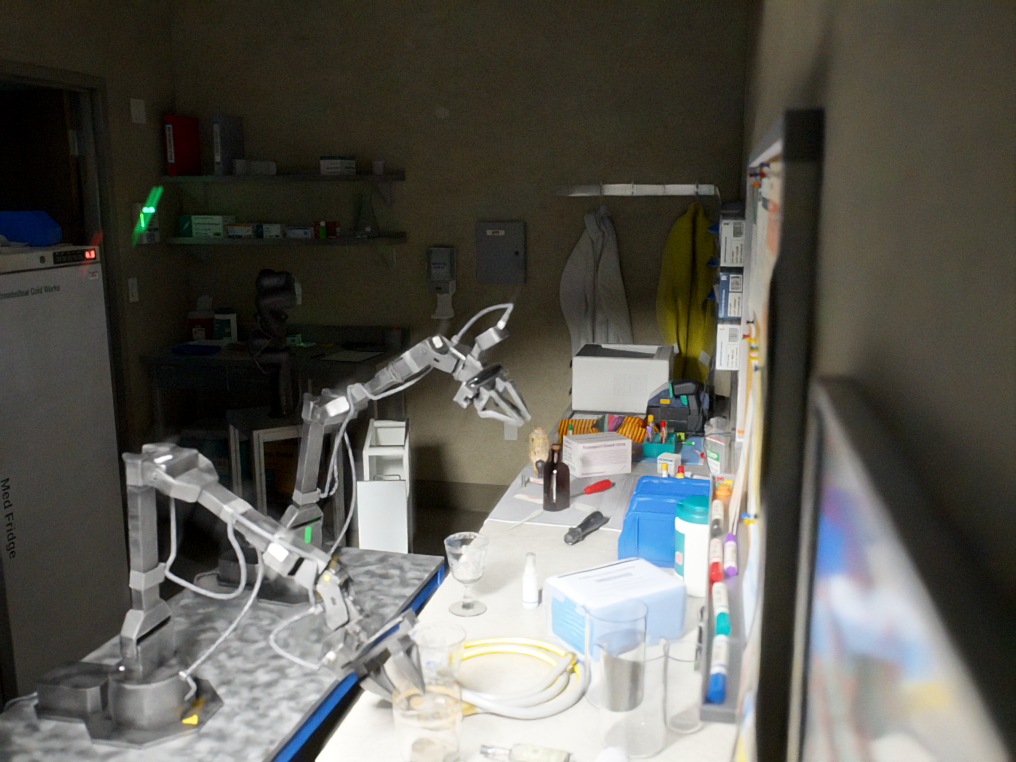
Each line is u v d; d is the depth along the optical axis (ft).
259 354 13.715
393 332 15.937
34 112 14.520
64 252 10.194
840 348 1.842
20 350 9.598
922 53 1.169
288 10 15.703
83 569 10.702
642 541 6.964
